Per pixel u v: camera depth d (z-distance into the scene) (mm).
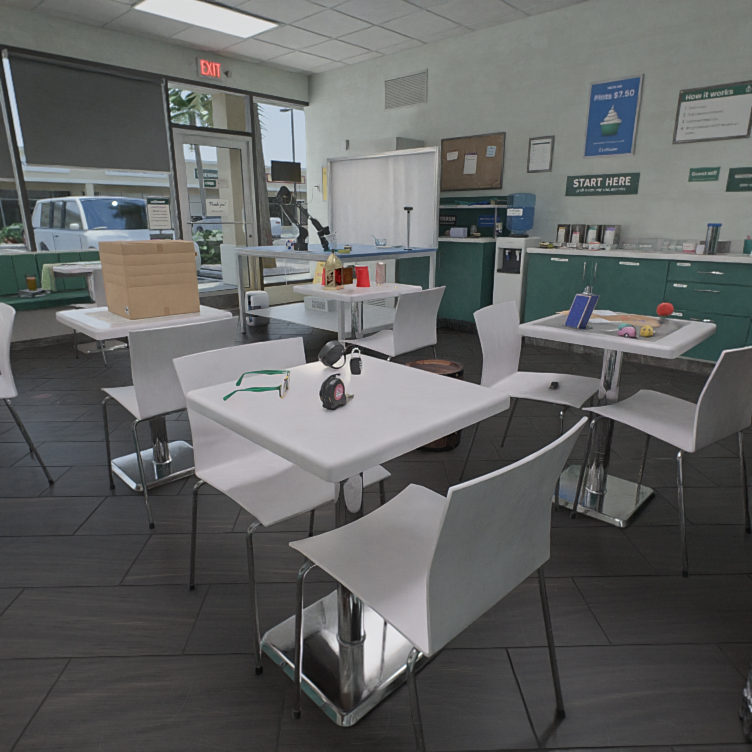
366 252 4665
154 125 5852
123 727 1297
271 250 4954
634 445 2886
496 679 1431
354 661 1454
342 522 1396
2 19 4761
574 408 3440
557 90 5009
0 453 2796
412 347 3102
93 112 5402
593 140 4876
